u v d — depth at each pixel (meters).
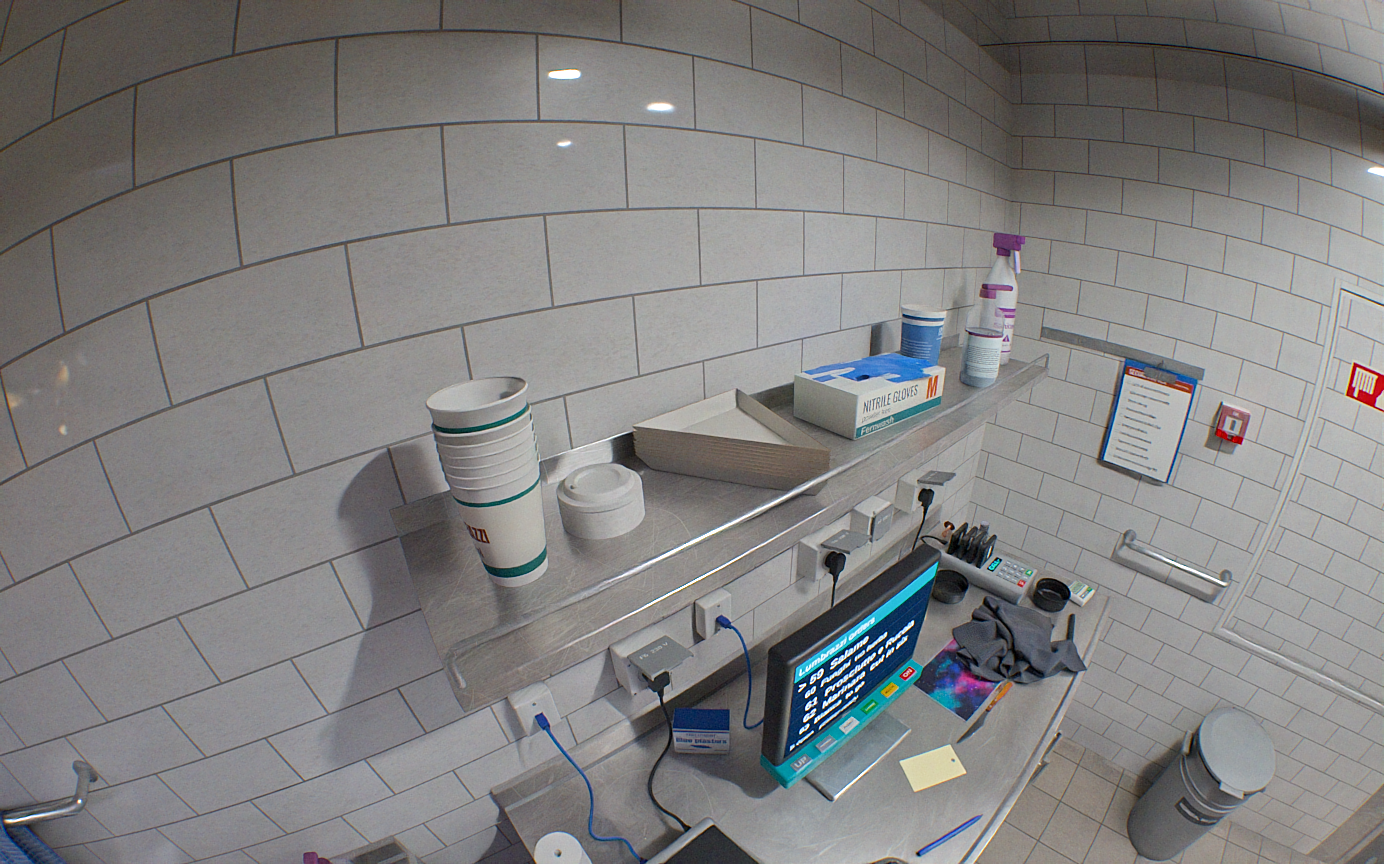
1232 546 0.942
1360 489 0.572
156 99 0.185
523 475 0.380
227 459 0.342
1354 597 0.582
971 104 0.971
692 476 0.604
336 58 0.291
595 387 0.598
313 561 0.425
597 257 0.545
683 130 0.554
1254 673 0.874
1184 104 0.732
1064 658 0.912
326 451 0.412
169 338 0.275
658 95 0.516
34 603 0.176
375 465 0.451
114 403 0.245
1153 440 1.091
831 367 0.781
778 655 0.587
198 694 0.340
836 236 0.792
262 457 0.367
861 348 0.933
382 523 0.471
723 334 0.702
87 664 0.228
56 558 0.204
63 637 0.205
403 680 0.529
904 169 0.863
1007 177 1.199
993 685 0.887
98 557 0.246
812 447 0.550
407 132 0.367
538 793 0.718
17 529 0.161
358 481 0.442
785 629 1.050
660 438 0.595
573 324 0.553
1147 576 1.188
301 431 0.390
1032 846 1.130
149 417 0.276
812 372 0.759
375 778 0.524
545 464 0.582
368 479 0.449
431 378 0.467
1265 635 0.847
